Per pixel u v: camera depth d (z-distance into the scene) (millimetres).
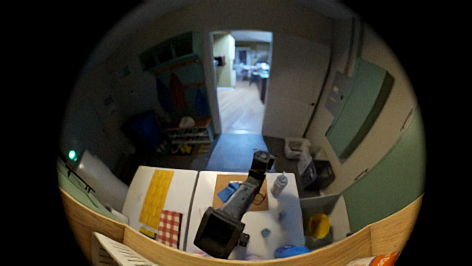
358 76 502
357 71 481
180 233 503
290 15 572
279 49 1053
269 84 1551
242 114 3015
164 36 761
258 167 412
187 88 1614
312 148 1623
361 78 475
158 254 125
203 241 192
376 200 358
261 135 2466
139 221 493
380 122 480
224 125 2700
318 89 1360
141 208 558
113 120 1442
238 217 219
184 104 1779
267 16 663
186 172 763
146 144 2077
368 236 110
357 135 750
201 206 618
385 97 313
